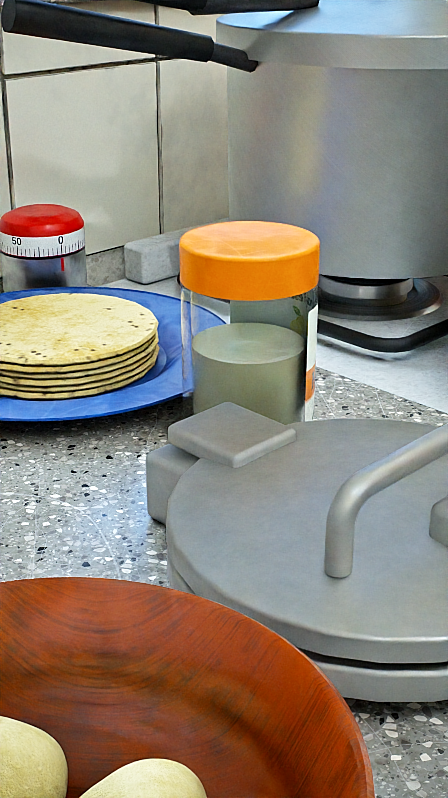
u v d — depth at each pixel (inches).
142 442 21.94
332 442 18.28
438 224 26.68
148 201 35.12
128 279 32.77
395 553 14.96
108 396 22.71
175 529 15.95
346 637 13.62
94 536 18.59
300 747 11.54
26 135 30.96
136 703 13.15
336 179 26.24
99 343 23.95
